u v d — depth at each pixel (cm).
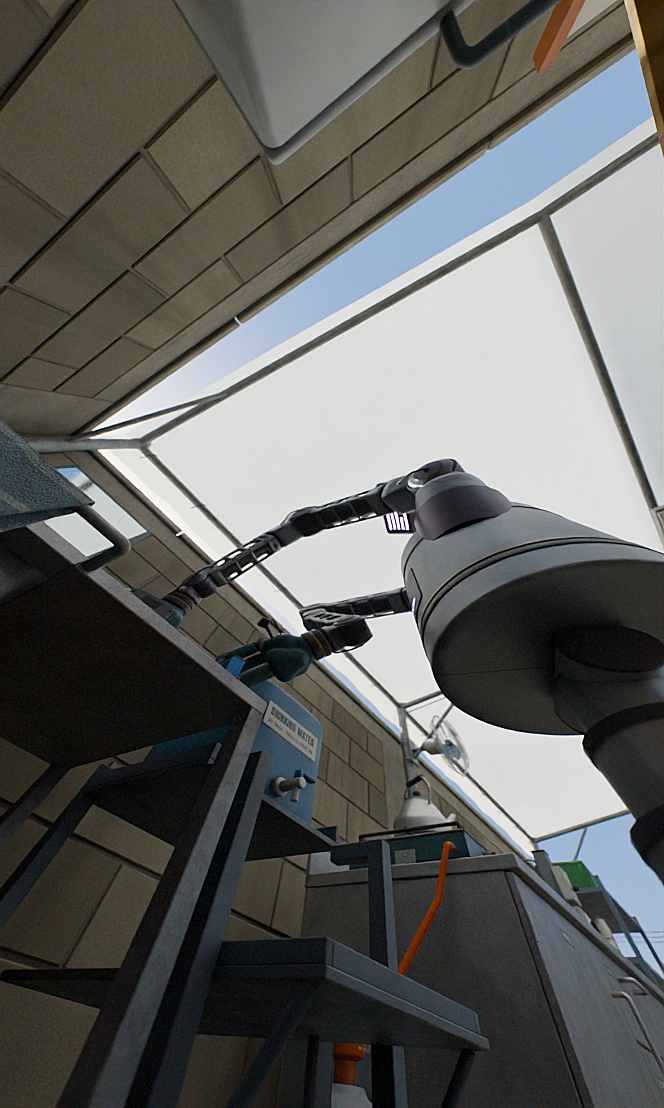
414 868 93.1
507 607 39.2
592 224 156.4
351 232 117.3
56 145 55.5
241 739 49.6
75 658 53.0
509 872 83.9
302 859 129.4
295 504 205.4
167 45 50.7
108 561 44.2
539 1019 63.4
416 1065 65.1
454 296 169.9
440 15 28.1
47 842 58.5
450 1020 38.2
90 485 123.0
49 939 69.3
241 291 118.8
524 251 163.8
